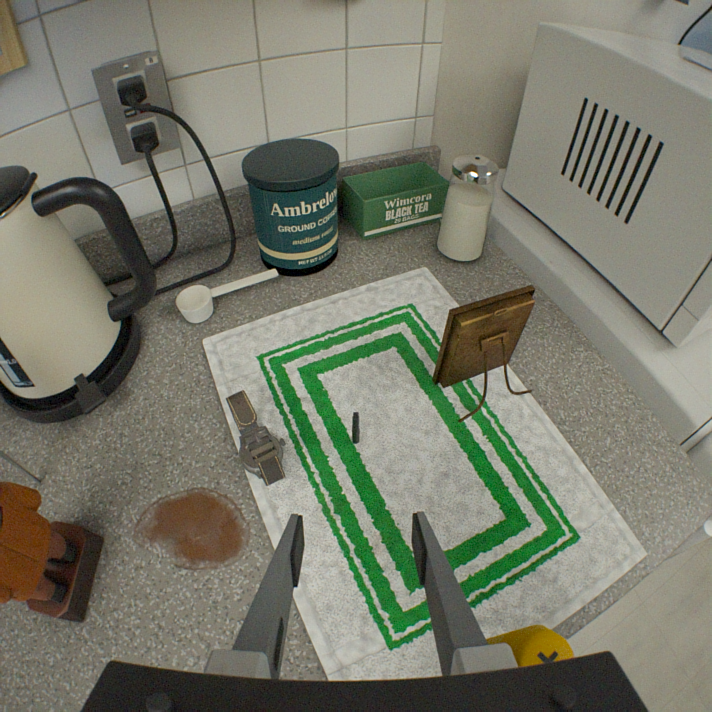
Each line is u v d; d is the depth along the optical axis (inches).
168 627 11.47
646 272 17.47
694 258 14.88
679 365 17.34
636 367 17.92
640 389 18.06
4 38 10.64
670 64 14.22
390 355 17.71
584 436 15.67
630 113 14.88
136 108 12.79
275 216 17.95
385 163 23.06
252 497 14.21
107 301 16.23
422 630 11.57
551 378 17.32
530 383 17.15
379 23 17.58
